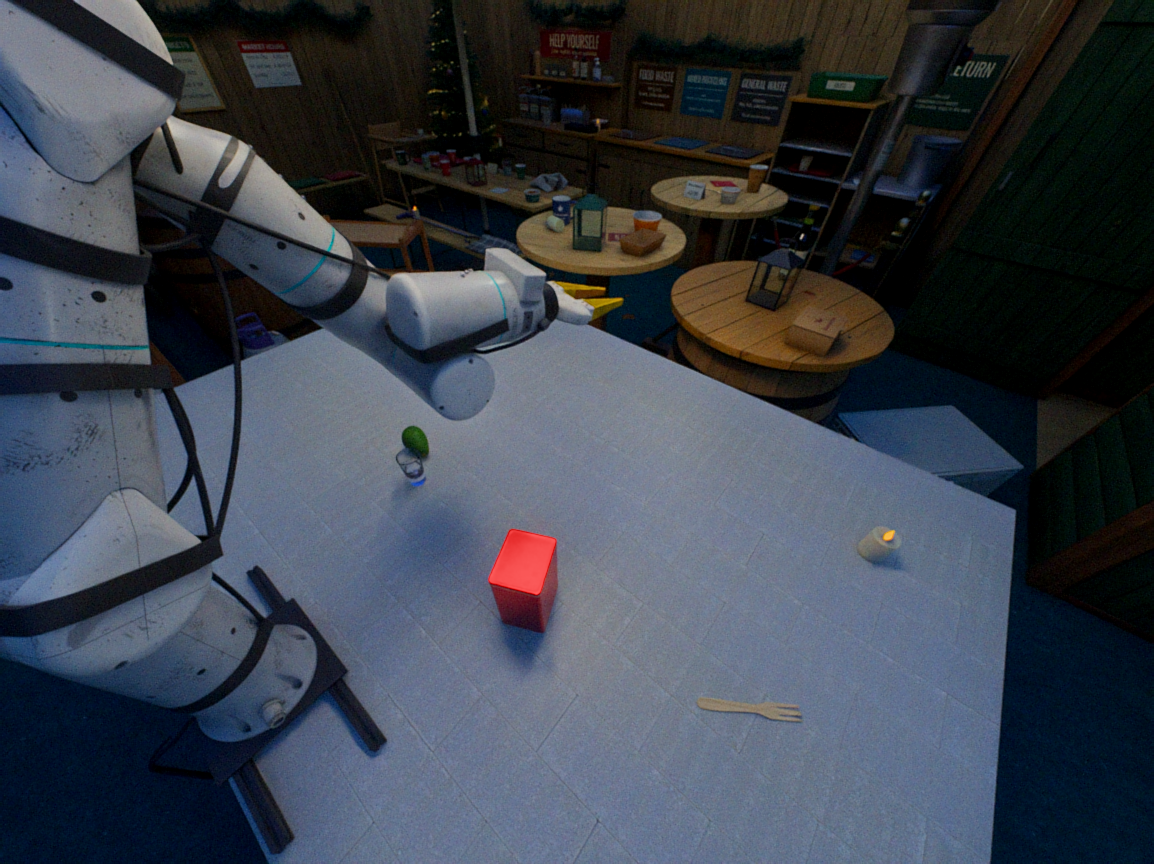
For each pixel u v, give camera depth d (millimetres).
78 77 246
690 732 602
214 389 1132
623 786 558
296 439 1004
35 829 1166
